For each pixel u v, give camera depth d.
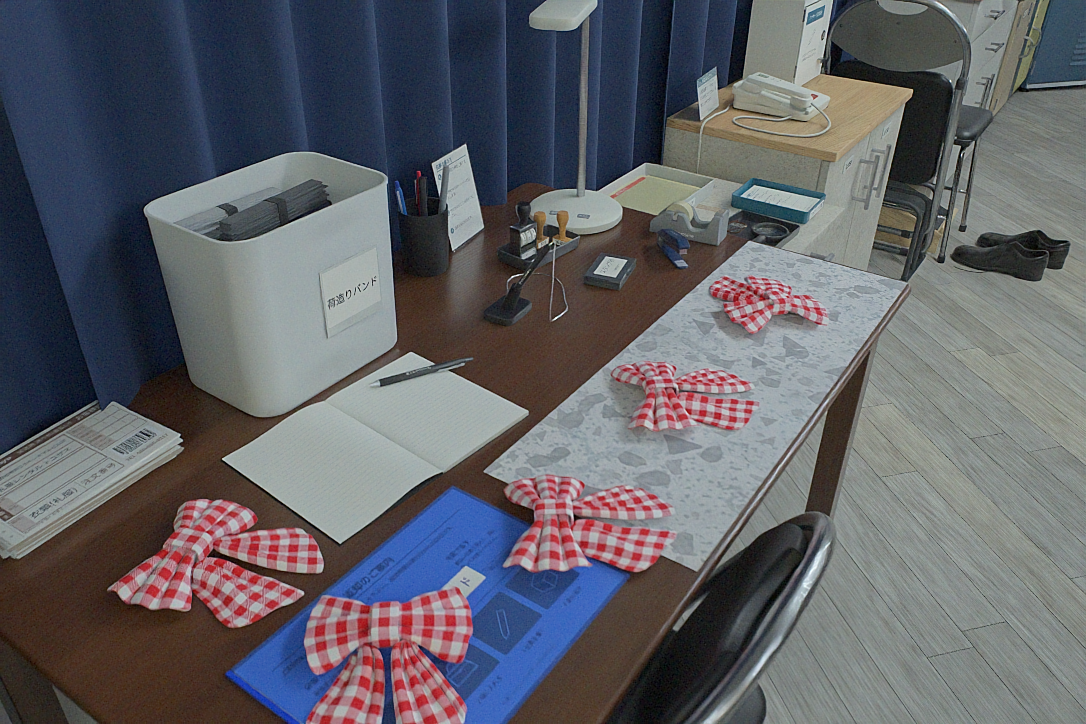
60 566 0.914
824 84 2.444
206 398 1.167
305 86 1.314
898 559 1.934
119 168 1.113
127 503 0.995
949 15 2.575
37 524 0.933
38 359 1.098
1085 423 2.359
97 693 0.788
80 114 1.037
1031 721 1.600
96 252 1.064
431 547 0.940
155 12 1.024
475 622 0.856
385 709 0.775
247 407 1.126
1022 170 3.934
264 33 1.158
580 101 1.582
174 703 0.780
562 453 1.076
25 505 0.957
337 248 1.112
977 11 3.055
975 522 2.034
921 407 2.412
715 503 1.004
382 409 1.139
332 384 1.192
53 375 1.117
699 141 2.146
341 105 1.342
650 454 1.076
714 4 2.292
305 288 1.090
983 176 3.868
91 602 0.875
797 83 2.376
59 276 0.997
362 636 0.806
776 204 1.952
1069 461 2.224
